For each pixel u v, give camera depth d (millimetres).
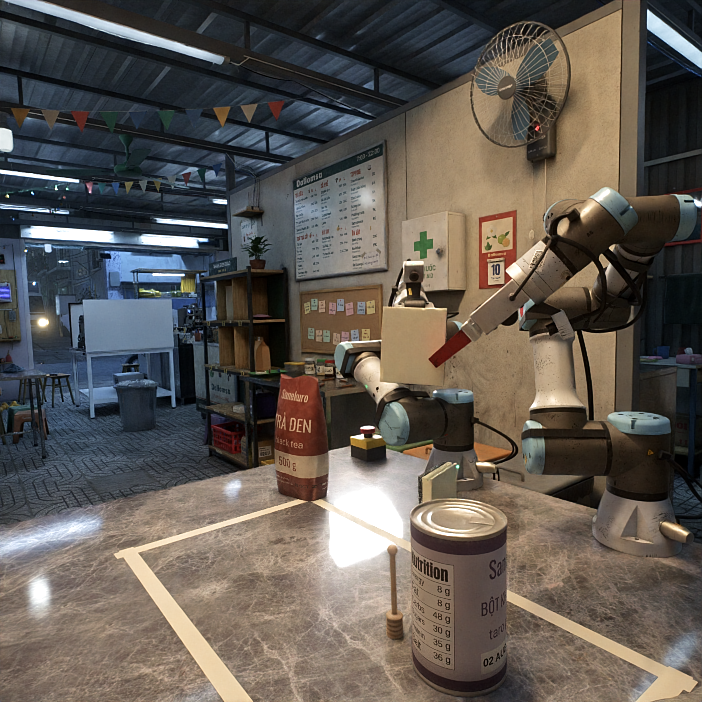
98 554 825
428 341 710
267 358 3724
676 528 751
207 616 647
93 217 8346
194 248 9184
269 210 3894
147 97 3953
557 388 832
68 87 3666
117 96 3859
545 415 821
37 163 5800
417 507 567
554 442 801
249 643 591
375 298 2951
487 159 2286
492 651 504
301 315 3601
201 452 4480
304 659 562
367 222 2963
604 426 808
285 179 3677
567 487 1802
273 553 813
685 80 3798
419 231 2468
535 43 1868
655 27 2521
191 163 5778
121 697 512
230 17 2799
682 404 3899
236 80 3621
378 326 2946
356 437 1340
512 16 2930
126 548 844
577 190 1967
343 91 3252
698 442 3568
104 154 5487
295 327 3706
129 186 4917
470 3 2796
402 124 2697
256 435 3633
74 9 2318
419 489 899
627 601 657
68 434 5314
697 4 2785
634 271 761
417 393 1085
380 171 2844
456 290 2476
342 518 946
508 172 2205
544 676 527
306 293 3526
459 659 499
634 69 1776
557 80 1848
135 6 2791
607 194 605
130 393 5298
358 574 742
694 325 3799
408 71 3608
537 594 678
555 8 2822
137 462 4217
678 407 3922
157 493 1105
